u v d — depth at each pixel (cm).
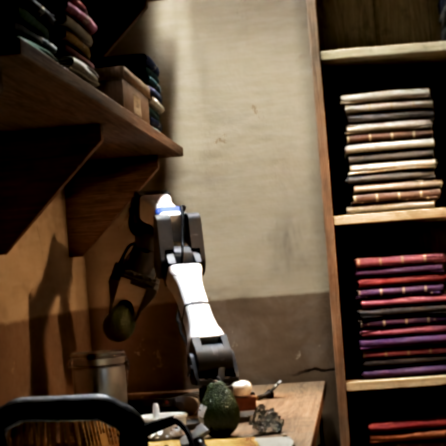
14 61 157.4
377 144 274.6
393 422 273.4
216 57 310.8
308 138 308.0
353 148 275.2
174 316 310.4
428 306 273.1
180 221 253.4
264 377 307.7
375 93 275.1
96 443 196.7
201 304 240.2
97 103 200.9
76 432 181.1
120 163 294.3
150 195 268.5
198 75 311.1
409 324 273.8
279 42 309.3
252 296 308.5
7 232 228.1
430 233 303.4
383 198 273.8
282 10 309.4
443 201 303.2
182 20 311.9
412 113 274.5
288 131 308.6
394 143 274.2
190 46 311.5
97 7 295.7
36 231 266.0
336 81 306.5
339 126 306.2
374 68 291.4
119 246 312.2
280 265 308.0
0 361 231.2
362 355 278.0
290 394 275.4
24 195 227.9
